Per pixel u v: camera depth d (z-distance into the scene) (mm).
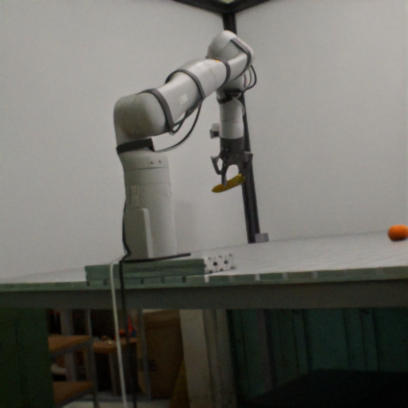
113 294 1213
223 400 2831
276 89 2615
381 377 1849
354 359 2516
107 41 2226
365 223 2357
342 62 2423
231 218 2596
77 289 1358
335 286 976
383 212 2311
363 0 2367
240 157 2053
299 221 2540
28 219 1880
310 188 2509
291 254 1492
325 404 1650
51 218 1943
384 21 2313
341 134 2424
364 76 2364
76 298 1376
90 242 2042
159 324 3592
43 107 1981
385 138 2309
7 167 1852
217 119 2622
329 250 1475
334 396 1714
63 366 4007
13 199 1852
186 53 2537
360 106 2374
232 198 2620
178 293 1184
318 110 2489
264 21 2656
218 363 2844
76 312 4647
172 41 2484
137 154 1272
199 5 2620
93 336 4257
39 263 1886
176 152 2409
